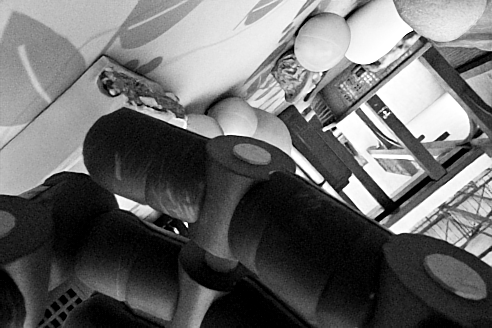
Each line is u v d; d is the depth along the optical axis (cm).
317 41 26.0
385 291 5.2
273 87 42.0
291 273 5.8
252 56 25.0
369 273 5.4
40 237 7.2
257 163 6.8
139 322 9.3
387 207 1097.4
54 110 12.5
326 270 5.6
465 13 29.5
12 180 12.7
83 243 8.1
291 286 5.9
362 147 2273.0
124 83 13.0
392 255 5.4
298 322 7.2
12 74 10.1
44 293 7.8
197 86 21.9
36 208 7.8
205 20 15.5
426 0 28.8
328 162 74.0
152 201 7.1
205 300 7.5
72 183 8.9
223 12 16.1
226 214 6.7
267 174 6.6
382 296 5.2
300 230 5.9
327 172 73.9
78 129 12.5
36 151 12.6
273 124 30.5
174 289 7.8
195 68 19.2
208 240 7.0
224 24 17.2
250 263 6.5
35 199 8.1
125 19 11.5
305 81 29.9
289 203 6.1
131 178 7.0
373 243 5.6
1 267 6.6
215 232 6.9
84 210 8.5
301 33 26.9
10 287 6.6
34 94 11.4
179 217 7.2
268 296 7.5
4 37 8.8
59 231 7.9
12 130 12.2
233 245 6.6
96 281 8.1
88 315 9.2
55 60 10.8
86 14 10.1
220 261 8.0
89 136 7.3
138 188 7.1
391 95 2256.9
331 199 6.3
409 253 5.5
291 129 74.2
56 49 10.4
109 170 7.1
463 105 908.4
